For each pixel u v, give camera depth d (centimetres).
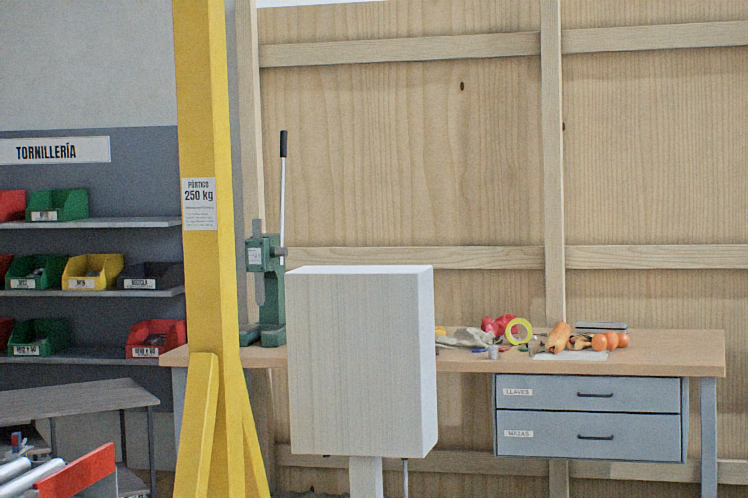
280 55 528.5
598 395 422.6
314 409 277.1
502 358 438.2
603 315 509.6
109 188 540.3
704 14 488.0
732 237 493.7
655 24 493.0
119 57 548.7
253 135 527.6
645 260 498.6
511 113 510.9
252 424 269.6
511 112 510.8
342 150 530.6
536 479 523.5
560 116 495.5
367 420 274.2
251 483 273.0
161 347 514.7
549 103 495.0
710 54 488.9
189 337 252.4
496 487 528.3
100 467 319.5
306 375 276.8
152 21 543.1
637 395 423.0
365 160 528.5
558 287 501.4
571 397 428.7
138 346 515.6
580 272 510.2
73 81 555.4
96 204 542.7
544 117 496.0
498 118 512.4
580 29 496.0
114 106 551.7
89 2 549.7
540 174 510.4
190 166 248.7
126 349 518.2
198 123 247.3
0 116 566.3
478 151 515.9
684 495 508.6
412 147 522.8
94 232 544.2
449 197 520.9
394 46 515.7
